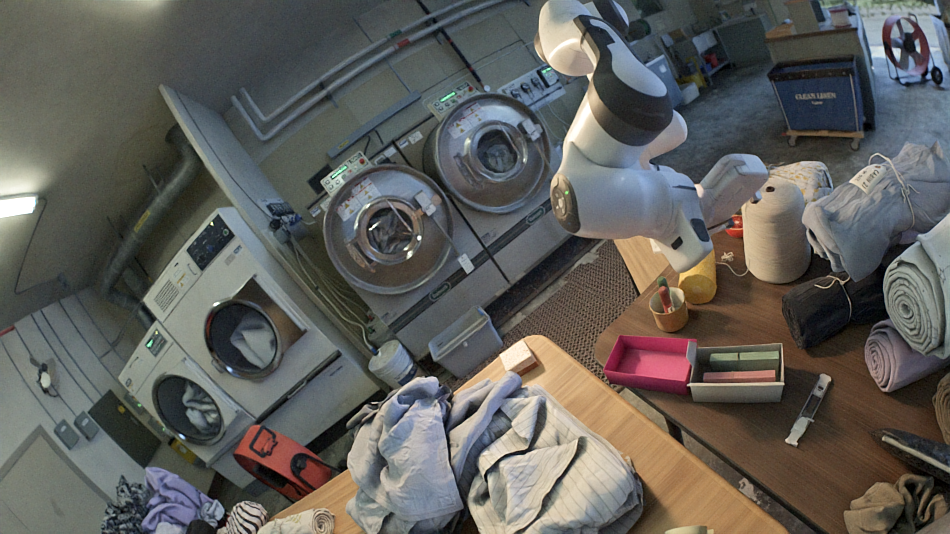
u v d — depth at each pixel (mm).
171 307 1716
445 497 442
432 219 2026
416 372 2292
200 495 1162
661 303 631
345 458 2116
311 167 3223
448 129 1978
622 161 339
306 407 2224
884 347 188
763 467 281
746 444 326
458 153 1979
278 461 1446
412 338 2279
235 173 2235
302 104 3000
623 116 272
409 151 2466
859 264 223
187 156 2252
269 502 2105
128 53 933
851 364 258
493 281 2358
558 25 394
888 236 183
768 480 262
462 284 2292
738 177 284
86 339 2027
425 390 616
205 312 1820
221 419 1986
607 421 501
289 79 2864
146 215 2212
